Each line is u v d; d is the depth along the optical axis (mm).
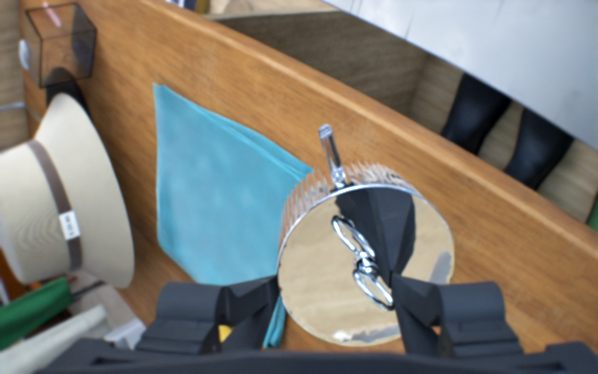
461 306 122
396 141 272
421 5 234
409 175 274
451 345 111
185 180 448
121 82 496
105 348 112
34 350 794
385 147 279
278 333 420
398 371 84
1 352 818
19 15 744
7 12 724
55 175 464
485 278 257
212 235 445
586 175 751
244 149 367
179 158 442
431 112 949
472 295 124
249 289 164
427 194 269
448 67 886
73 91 594
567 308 223
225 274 453
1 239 480
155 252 574
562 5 182
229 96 368
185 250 495
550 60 196
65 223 465
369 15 259
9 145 877
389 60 796
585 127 194
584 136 195
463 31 223
